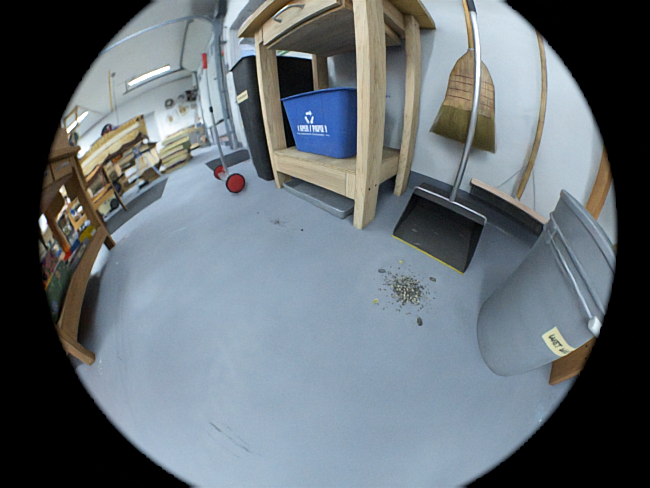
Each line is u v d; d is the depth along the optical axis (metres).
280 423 0.169
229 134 2.137
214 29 0.822
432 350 0.265
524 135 0.274
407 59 0.366
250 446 0.112
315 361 0.279
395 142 0.762
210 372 0.231
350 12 0.187
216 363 0.251
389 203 0.719
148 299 0.344
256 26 0.295
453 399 0.162
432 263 0.451
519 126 0.274
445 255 0.465
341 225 0.613
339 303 0.383
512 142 0.336
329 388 0.233
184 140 2.005
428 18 0.190
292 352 0.293
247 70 0.512
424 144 0.658
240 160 1.526
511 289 0.197
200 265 0.480
